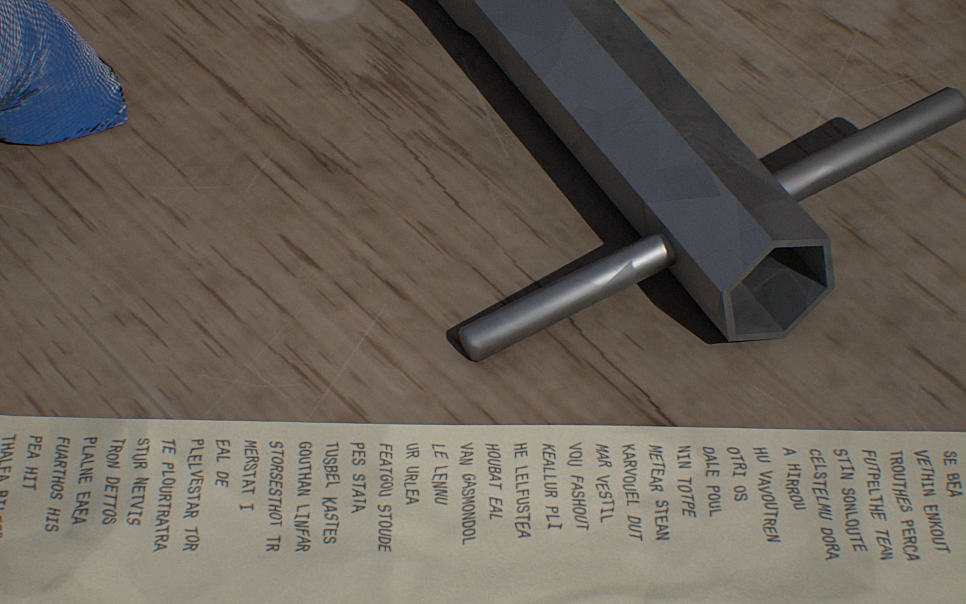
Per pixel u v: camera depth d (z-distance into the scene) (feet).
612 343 1.443
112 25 1.628
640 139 1.467
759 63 1.628
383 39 1.629
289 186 1.526
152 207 1.508
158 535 1.326
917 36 1.655
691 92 1.495
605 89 1.493
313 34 1.630
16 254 1.474
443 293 1.466
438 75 1.605
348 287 1.466
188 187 1.521
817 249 1.423
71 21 1.629
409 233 1.501
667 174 1.447
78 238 1.486
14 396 1.395
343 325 1.444
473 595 1.304
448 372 1.422
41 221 1.495
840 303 1.474
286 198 1.518
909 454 1.386
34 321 1.436
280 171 1.535
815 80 1.618
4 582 1.300
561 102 1.508
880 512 1.355
